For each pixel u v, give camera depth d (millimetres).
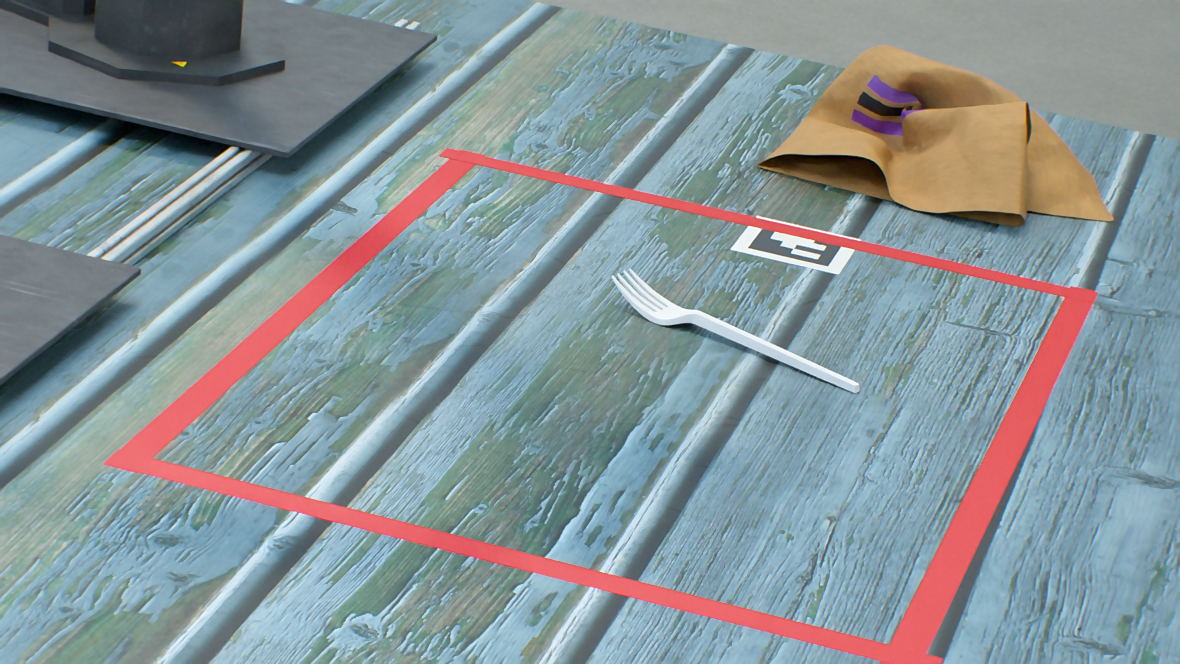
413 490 2073
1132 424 2339
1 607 1854
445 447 2141
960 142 2741
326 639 1871
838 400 2307
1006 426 2303
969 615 2013
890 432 2265
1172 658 1996
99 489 2013
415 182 2610
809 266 2552
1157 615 2050
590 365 2305
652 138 2794
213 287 2345
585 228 2564
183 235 2433
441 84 2854
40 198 2464
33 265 2270
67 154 2562
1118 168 2892
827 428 2257
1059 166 2784
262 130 2599
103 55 2693
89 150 2577
